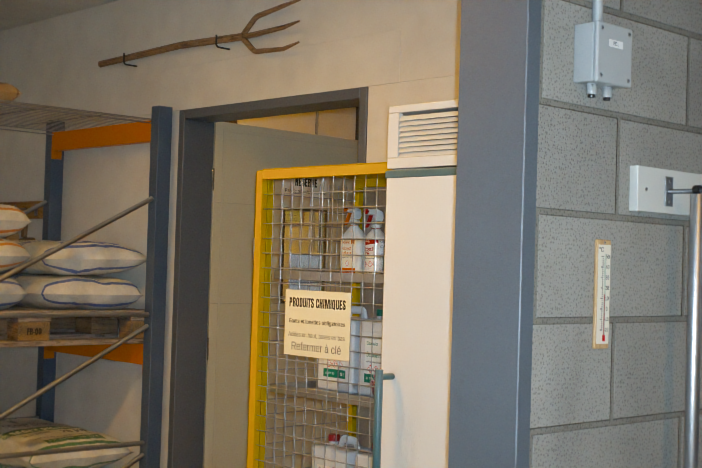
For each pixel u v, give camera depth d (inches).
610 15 90.36
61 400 228.12
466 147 86.80
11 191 246.39
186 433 201.99
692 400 91.71
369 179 165.76
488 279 84.77
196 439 203.43
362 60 169.95
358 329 155.56
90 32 225.67
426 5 161.21
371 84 168.39
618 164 91.15
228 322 208.37
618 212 91.17
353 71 171.25
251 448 154.39
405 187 122.57
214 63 196.06
